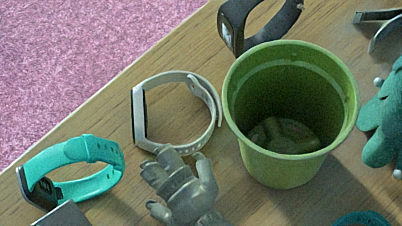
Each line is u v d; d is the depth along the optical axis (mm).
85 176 725
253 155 674
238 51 739
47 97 1748
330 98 696
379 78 702
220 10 726
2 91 1753
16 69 1774
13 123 1721
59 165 657
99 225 707
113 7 1842
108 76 1768
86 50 1794
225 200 716
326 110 708
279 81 709
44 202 688
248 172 727
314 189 720
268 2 801
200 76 745
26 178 676
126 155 734
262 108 730
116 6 1841
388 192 719
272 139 735
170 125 746
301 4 742
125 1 1847
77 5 1842
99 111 752
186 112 751
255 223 708
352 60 774
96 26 1821
